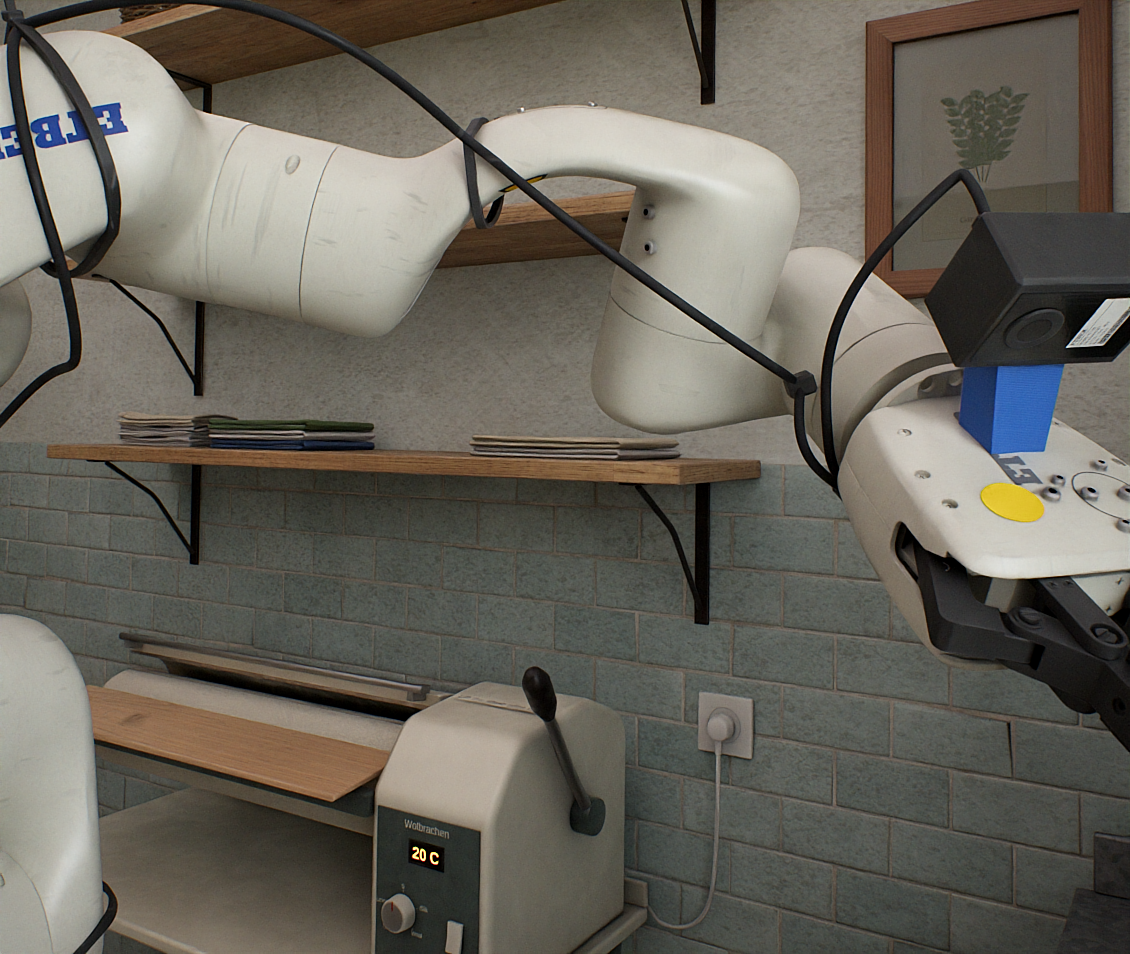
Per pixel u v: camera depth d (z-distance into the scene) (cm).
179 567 216.6
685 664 156.5
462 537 178.8
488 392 177.5
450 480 180.6
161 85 40.3
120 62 39.8
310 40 191.1
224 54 198.9
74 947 49.1
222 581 209.5
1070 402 130.8
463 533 178.7
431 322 184.5
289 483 200.8
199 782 164.9
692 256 45.3
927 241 139.9
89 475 233.3
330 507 195.0
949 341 36.9
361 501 191.0
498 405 176.3
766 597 150.2
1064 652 32.0
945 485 36.7
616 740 150.3
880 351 43.7
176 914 150.5
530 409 173.0
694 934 154.1
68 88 38.2
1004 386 37.7
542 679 127.6
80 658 232.6
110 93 39.2
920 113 141.0
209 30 186.9
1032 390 38.0
